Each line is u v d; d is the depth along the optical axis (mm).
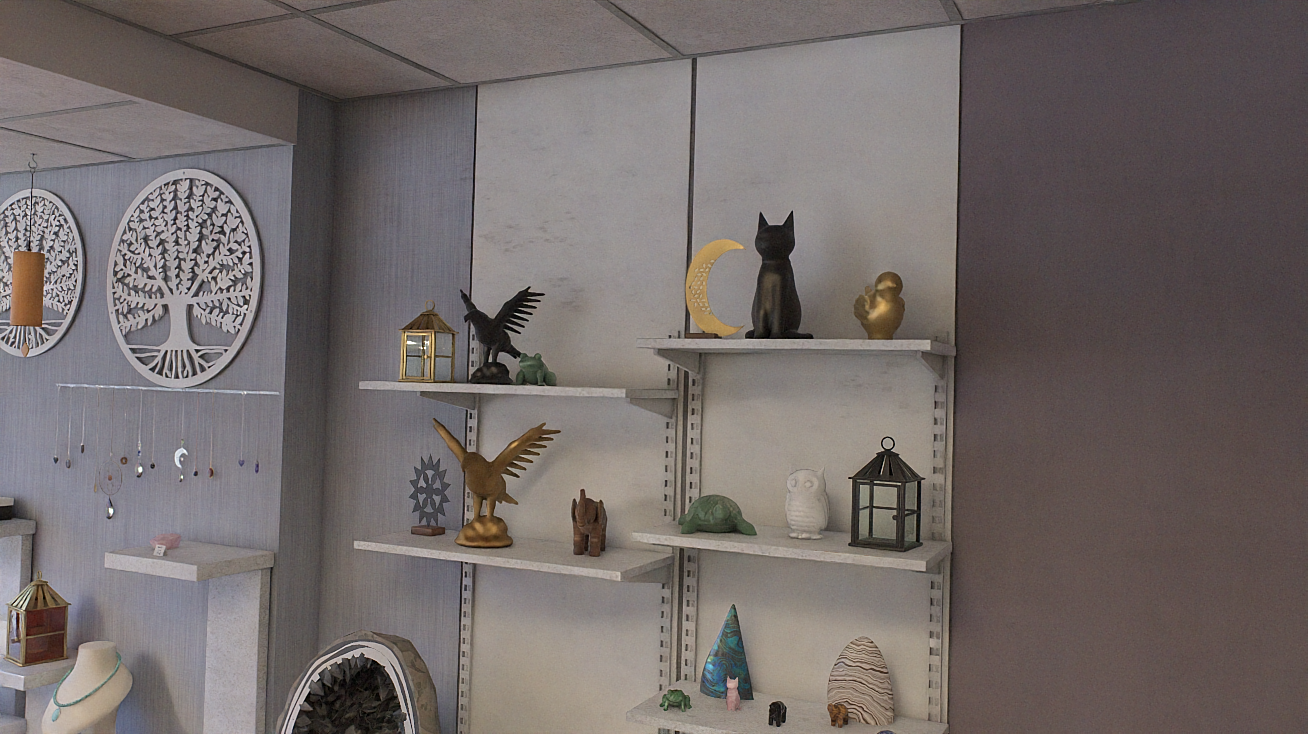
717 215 2251
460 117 2566
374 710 2396
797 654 2138
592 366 2376
